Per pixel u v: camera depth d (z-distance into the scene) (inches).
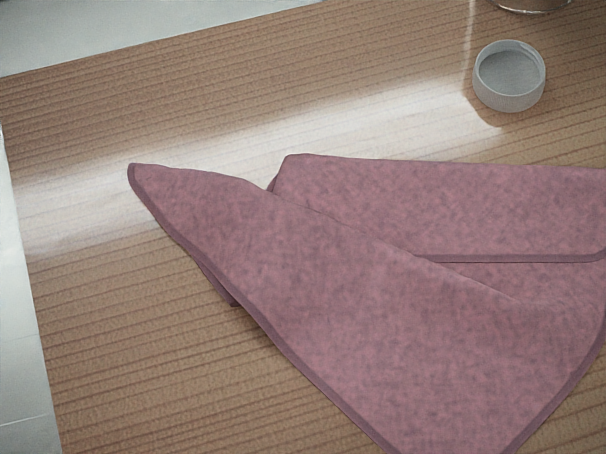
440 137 31.16
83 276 29.70
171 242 30.05
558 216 29.97
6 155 31.39
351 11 32.95
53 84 32.17
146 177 30.65
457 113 31.46
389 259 29.17
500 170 30.33
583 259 29.46
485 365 28.37
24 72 32.37
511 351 28.35
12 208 30.71
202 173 30.20
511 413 27.87
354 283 29.16
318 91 31.86
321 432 27.85
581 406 27.95
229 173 30.85
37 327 29.27
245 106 31.71
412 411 27.95
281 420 28.00
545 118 31.34
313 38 32.59
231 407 28.16
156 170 30.65
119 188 30.75
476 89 31.43
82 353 28.83
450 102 31.61
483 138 31.12
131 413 28.15
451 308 28.62
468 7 32.92
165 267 29.76
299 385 28.36
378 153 31.00
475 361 28.41
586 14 32.75
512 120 31.33
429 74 32.01
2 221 30.55
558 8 32.71
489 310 28.33
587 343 28.50
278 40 32.59
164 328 29.06
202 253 29.68
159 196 30.41
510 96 30.88
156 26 33.04
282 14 32.96
